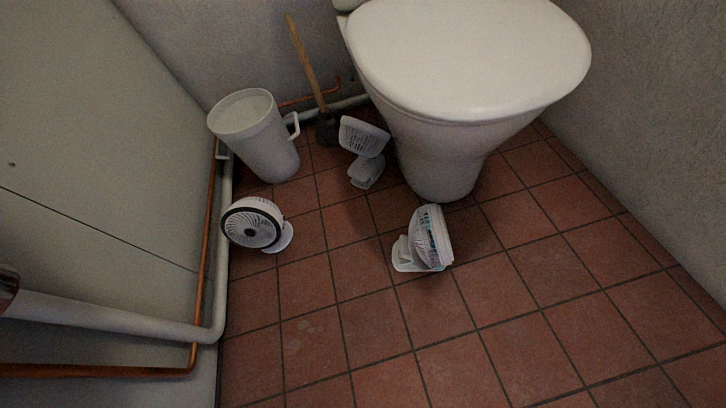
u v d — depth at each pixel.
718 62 0.467
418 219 0.587
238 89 0.945
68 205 0.443
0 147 0.381
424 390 0.576
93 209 0.480
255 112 0.909
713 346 0.543
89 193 0.482
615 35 0.615
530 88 0.372
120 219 0.525
